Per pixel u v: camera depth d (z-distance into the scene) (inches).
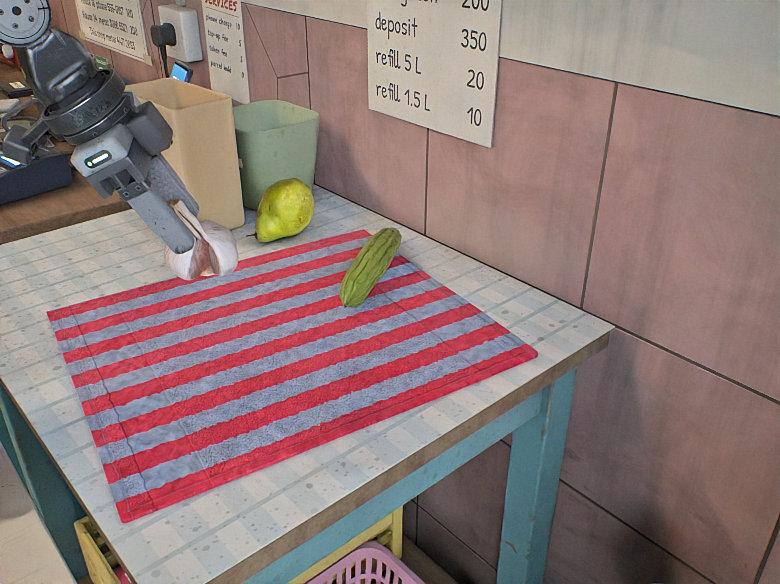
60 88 17.80
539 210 30.91
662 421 29.64
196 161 34.23
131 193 19.51
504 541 35.58
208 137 34.26
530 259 32.26
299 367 26.36
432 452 23.63
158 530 19.95
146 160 19.45
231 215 36.83
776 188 23.07
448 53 31.64
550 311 30.14
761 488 27.13
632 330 29.26
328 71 39.00
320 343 27.74
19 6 16.65
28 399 25.00
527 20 28.13
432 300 30.64
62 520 41.14
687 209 25.66
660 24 24.15
